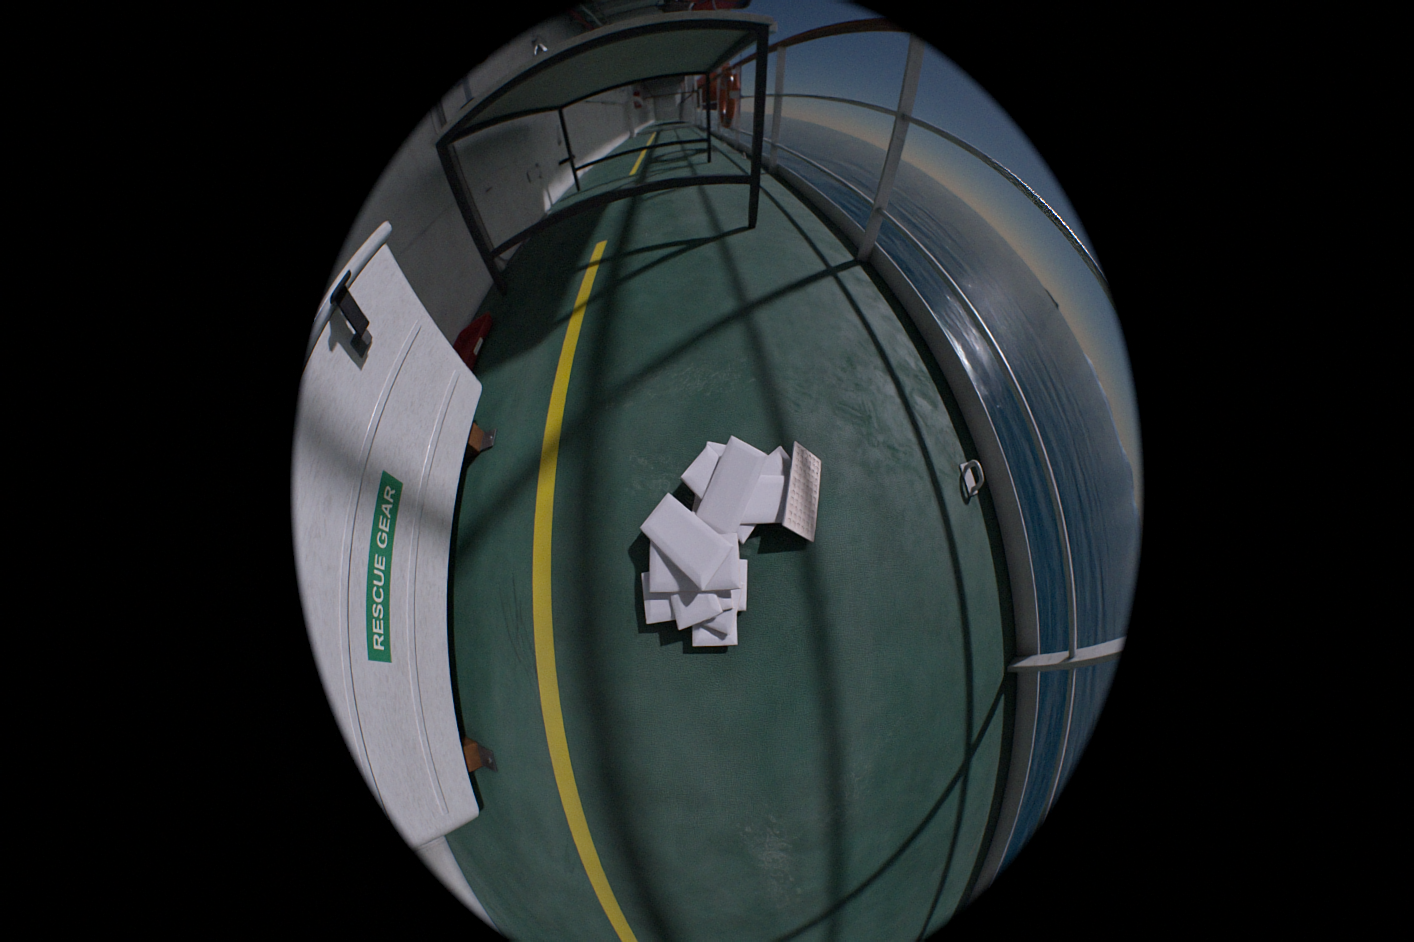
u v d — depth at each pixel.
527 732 0.334
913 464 0.515
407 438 0.265
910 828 0.231
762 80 0.330
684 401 0.563
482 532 0.467
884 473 0.507
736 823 0.294
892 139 0.349
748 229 0.871
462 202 0.361
